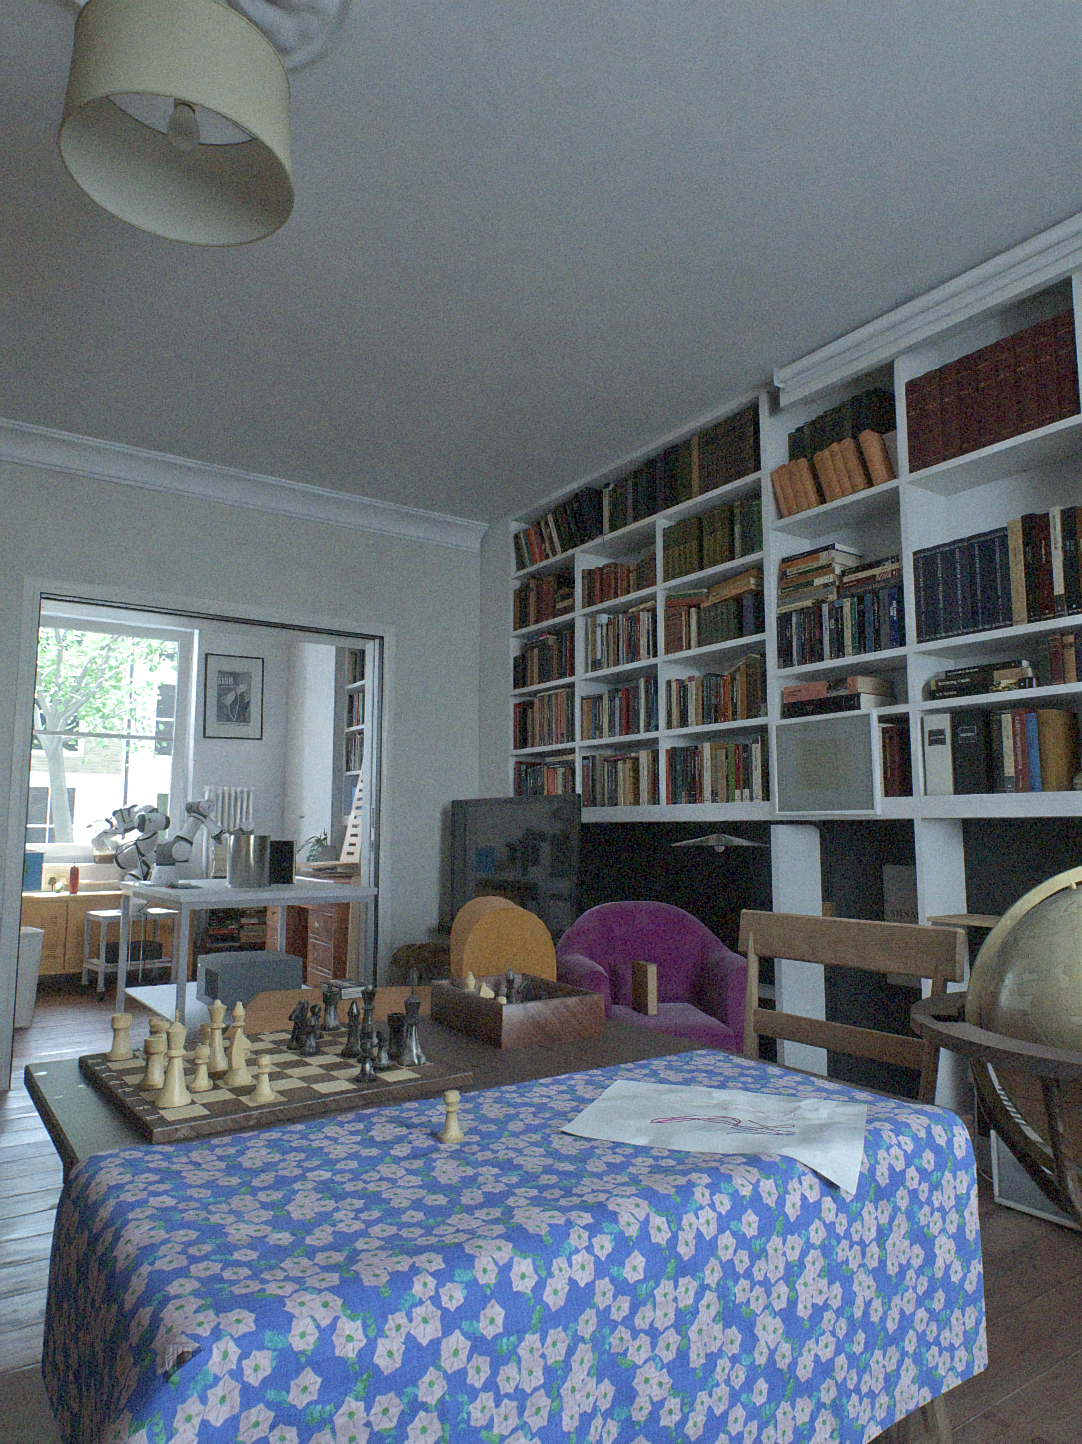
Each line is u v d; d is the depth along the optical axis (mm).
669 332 3172
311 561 4680
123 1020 1153
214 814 7030
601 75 2093
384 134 2271
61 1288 755
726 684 3628
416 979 4328
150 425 3903
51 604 4164
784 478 3437
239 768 7281
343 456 4225
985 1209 2556
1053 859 2760
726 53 2034
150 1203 720
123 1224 688
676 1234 719
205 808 4496
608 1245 686
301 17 1925
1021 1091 1066
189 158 1902
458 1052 1243
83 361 3372
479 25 1964
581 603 4462
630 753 4073
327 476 4463
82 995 5863
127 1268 633
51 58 2049
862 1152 856
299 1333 559
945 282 2881
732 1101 1009
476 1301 618
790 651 3367
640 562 4110
